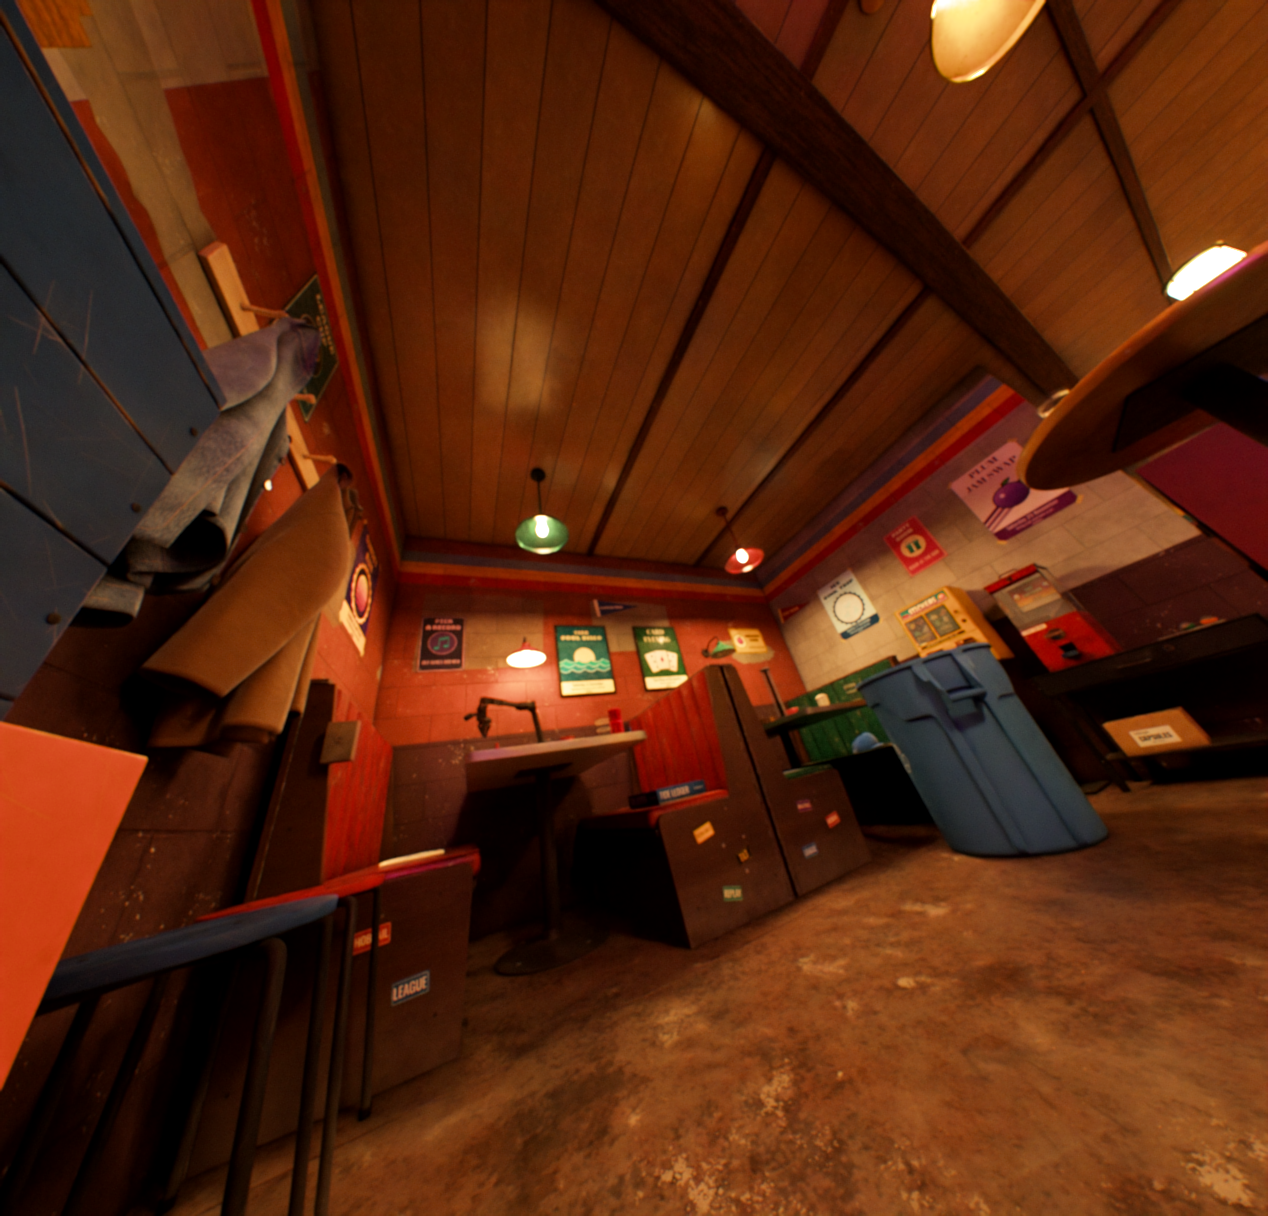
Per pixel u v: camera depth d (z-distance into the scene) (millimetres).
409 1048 801
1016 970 692
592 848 2125
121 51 488
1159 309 2309
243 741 692
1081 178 1625
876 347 2184
